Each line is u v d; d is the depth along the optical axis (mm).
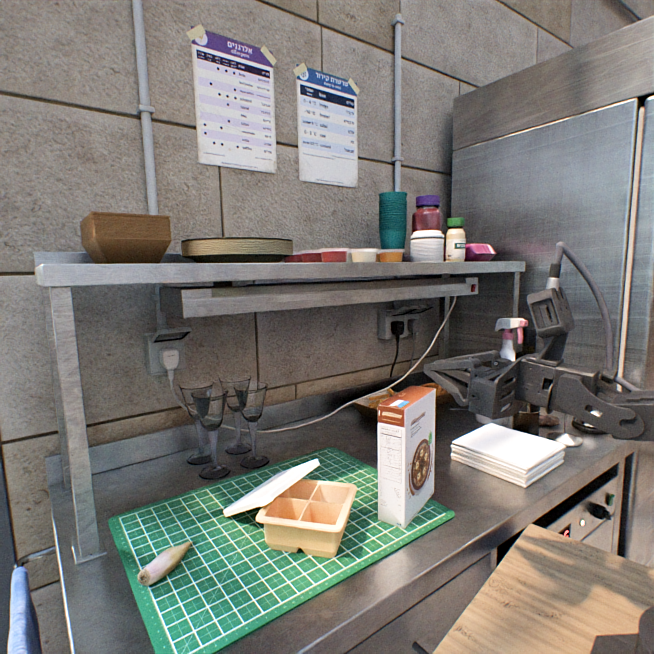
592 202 1100
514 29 1658
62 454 809
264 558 607
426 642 603
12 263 805
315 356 1250
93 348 901
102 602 536
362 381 1372
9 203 793
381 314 1360
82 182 858
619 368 1099
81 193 859
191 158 980
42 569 887
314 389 1260
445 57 1445
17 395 831
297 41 1109
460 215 1428
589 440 1002
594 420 397
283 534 614
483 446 882
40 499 871
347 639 500
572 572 596
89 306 889
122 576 581
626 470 1099
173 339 943
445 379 501
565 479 821
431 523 683
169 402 1009
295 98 1123
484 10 1540
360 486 804
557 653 472
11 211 796
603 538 1020
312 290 889
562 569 602
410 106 1373
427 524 680
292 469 763
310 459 924
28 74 789
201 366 1047
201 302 748
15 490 844
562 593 558
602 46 1047
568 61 1113
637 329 1048
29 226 814
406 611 570
